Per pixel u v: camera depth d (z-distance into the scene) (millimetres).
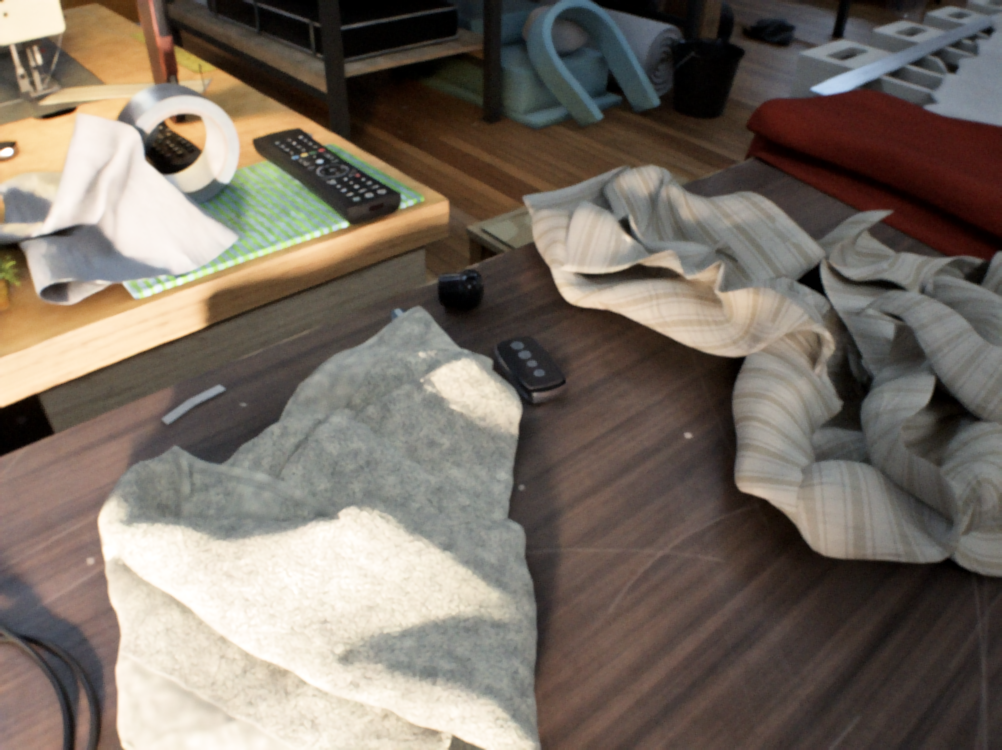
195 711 335
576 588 428
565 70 2833
